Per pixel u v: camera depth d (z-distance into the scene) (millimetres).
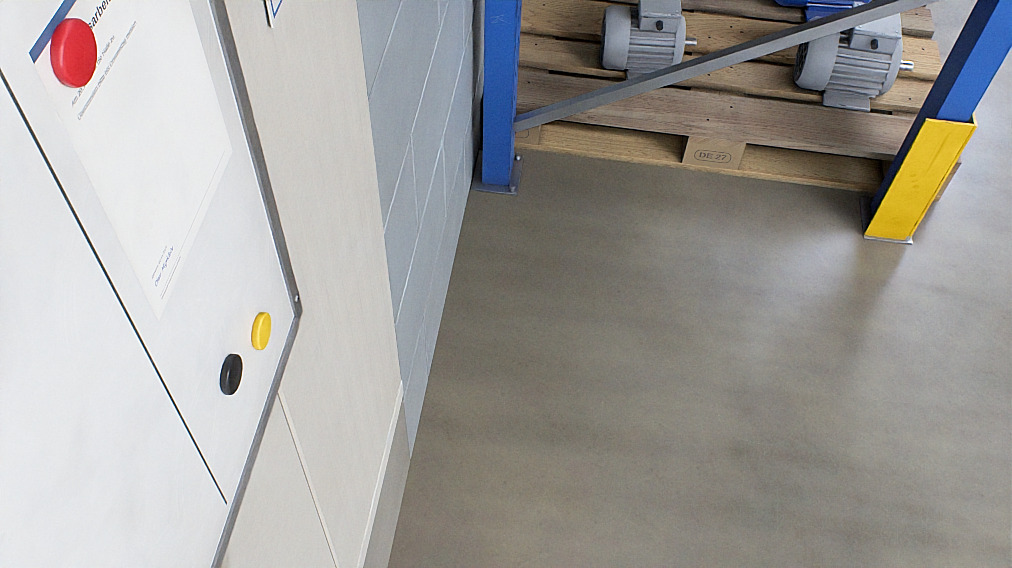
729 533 1872
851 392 2076
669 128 2356
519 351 2111
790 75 2484
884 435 2015
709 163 2434
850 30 2312
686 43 2422
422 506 1884
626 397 2050
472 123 2277
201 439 675
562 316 2172
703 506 1904
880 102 2432
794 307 2209
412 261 1631
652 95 2420
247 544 877
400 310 1571
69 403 480
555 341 2130
